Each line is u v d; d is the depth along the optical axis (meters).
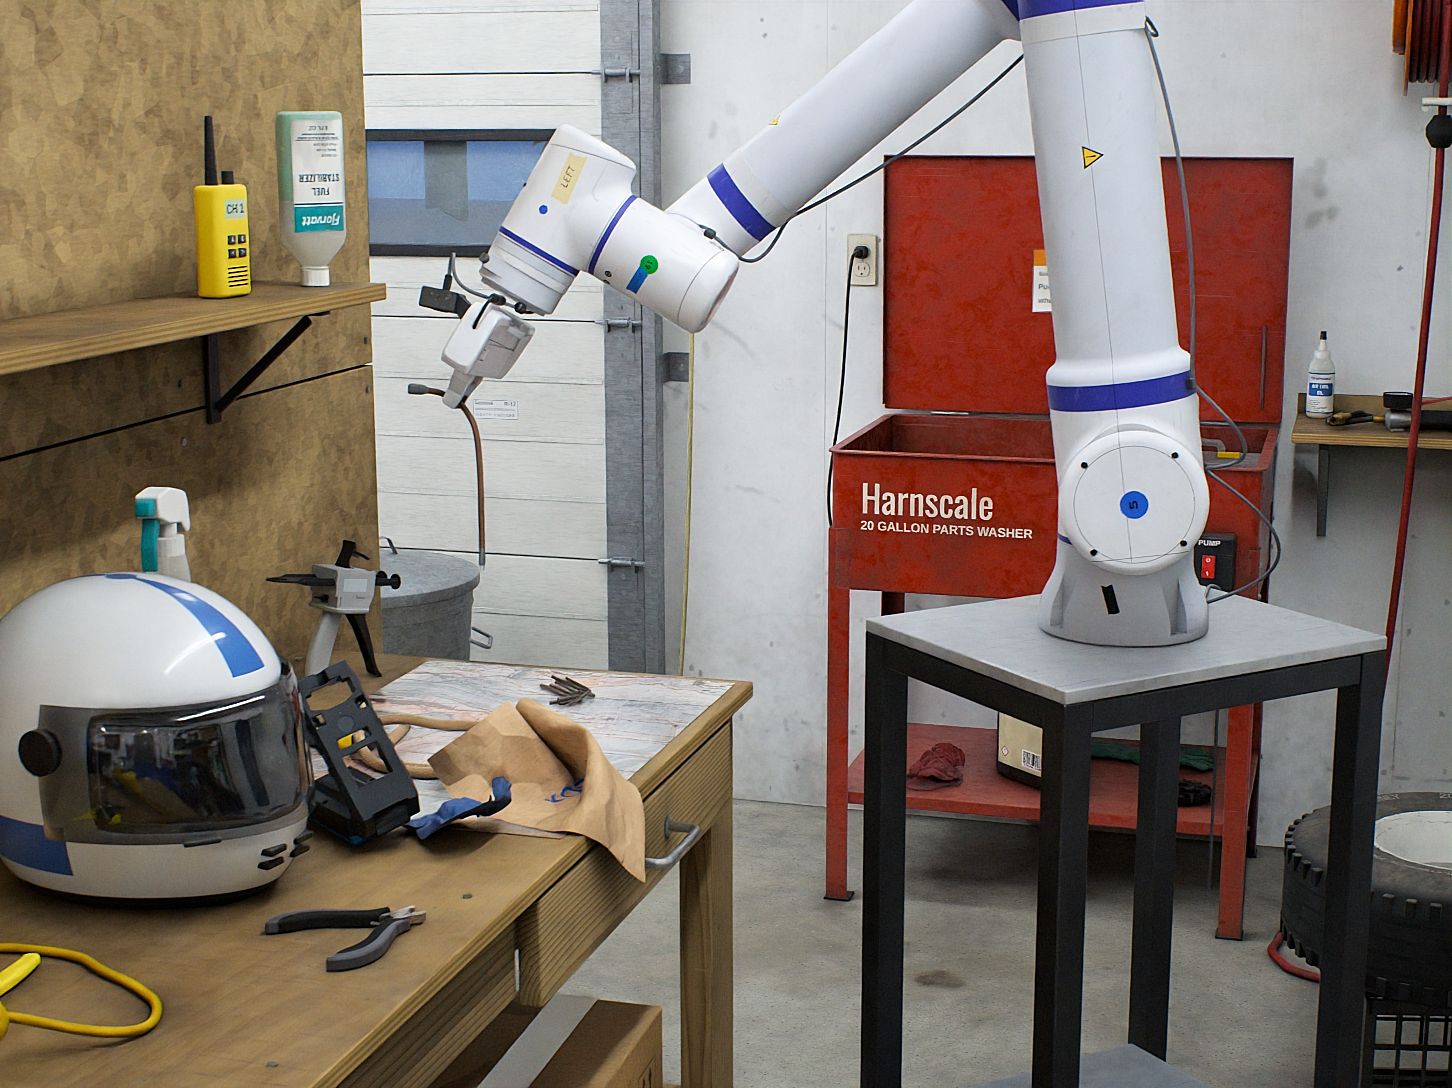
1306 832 3.260
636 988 3.867
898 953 2.687
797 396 4.702
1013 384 4.523
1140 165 2.246
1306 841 3.228
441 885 1.823
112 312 2.082
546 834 1.948
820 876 4.429
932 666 2.508
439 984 1.648
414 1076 1.663
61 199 2.094
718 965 2.467
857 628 4.766
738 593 4.829
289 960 1.662
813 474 4.726
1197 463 2.268
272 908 1.770
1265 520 2.465
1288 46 4.274
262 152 2.468
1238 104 4.323
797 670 4.825
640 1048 2.311
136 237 2.226
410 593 4.350
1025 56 2.273
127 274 2.214
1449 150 4.226
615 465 4.795
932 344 4.552
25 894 1.801
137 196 2.223
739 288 4.692
